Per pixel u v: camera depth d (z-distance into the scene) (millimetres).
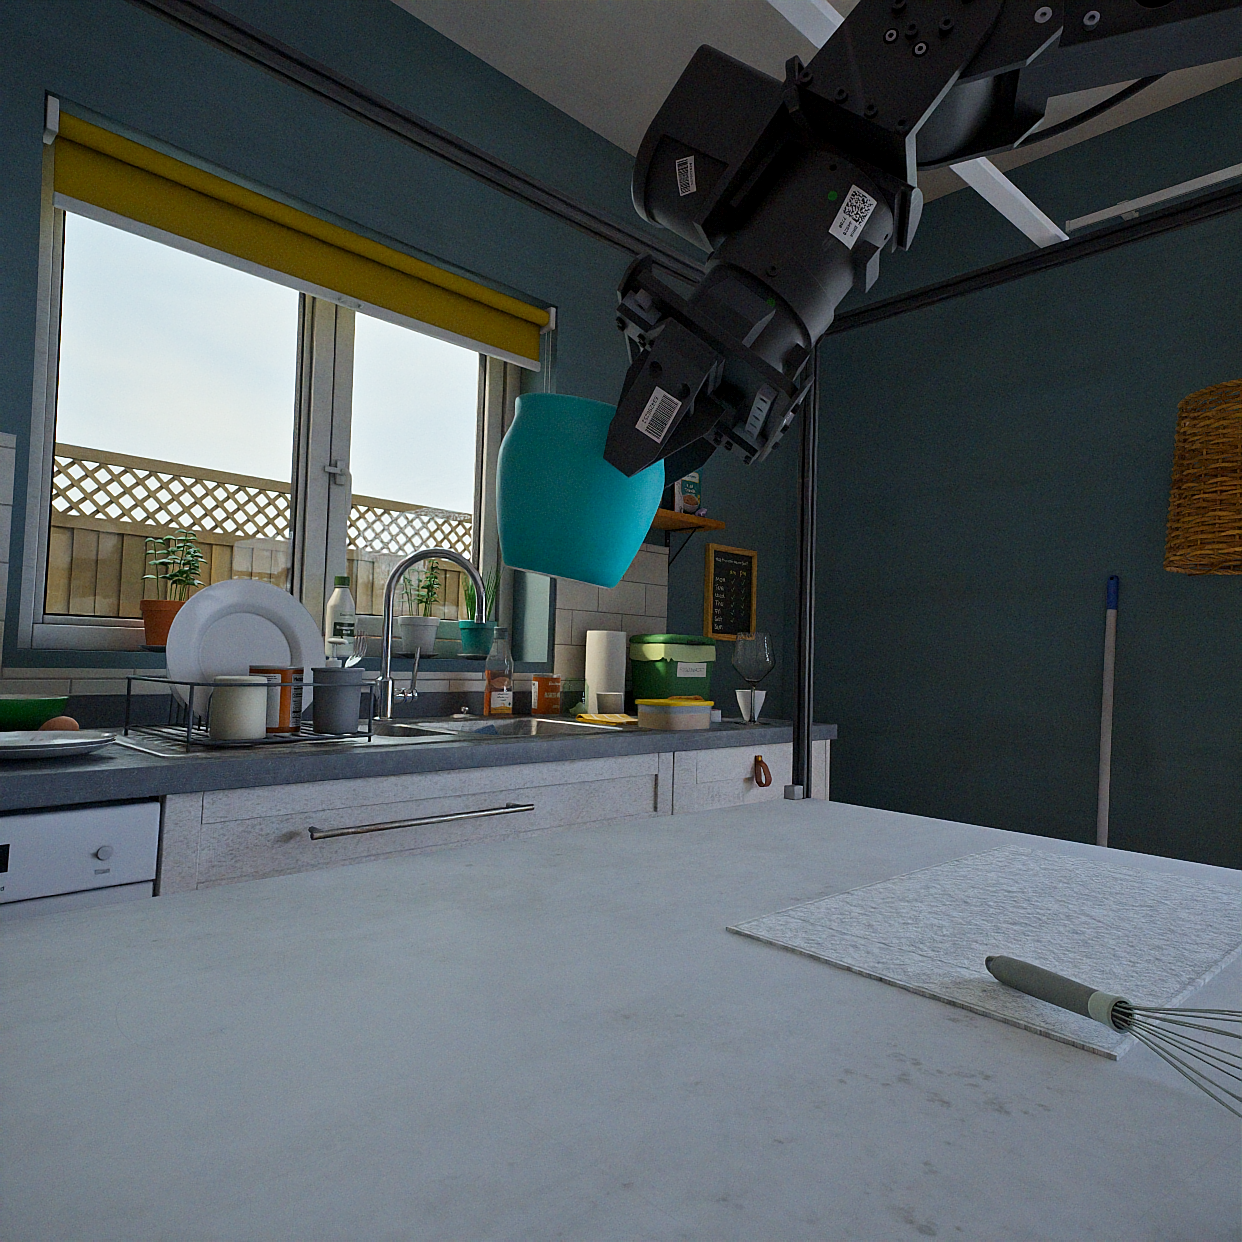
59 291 1736
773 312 368
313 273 1965
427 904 949
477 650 2260
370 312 2053
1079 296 2511
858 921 922
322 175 1937
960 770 2669
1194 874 1230
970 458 2704
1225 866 2193
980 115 391
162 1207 436
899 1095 563
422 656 2138
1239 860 2174
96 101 1635
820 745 2230
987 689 2625
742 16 2080
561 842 1283
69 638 1720
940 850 1317
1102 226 2482
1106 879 1159
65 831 1052
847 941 854
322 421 2092
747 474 3024
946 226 2810
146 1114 519
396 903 951
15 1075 565
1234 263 2257
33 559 1682
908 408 2862
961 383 2740
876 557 2912
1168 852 2278
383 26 2054
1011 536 2601
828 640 3025
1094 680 2420
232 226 1844
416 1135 499
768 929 883
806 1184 465
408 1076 567
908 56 356
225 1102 533
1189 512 2185
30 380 1549
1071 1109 557
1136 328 2402
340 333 2142
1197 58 363
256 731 1333
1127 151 2451
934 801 2722
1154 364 2366
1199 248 2313
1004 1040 653
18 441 1535
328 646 2016
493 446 2463
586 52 2211
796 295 375
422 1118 517
